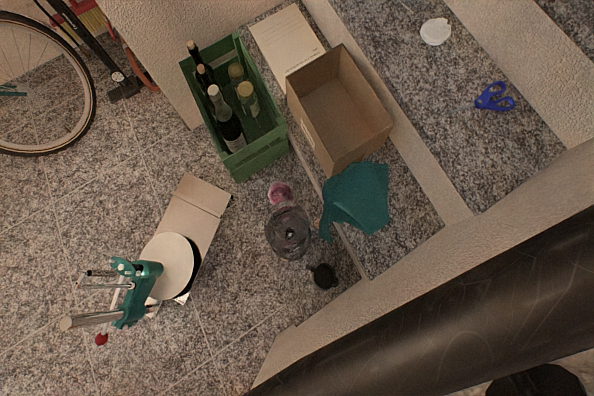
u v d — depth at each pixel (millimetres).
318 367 129
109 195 1198
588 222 81
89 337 1045
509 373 89
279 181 918
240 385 988
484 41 695
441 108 661
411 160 785
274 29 936
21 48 1216
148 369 1010
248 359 1010
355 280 903
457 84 678
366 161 806
